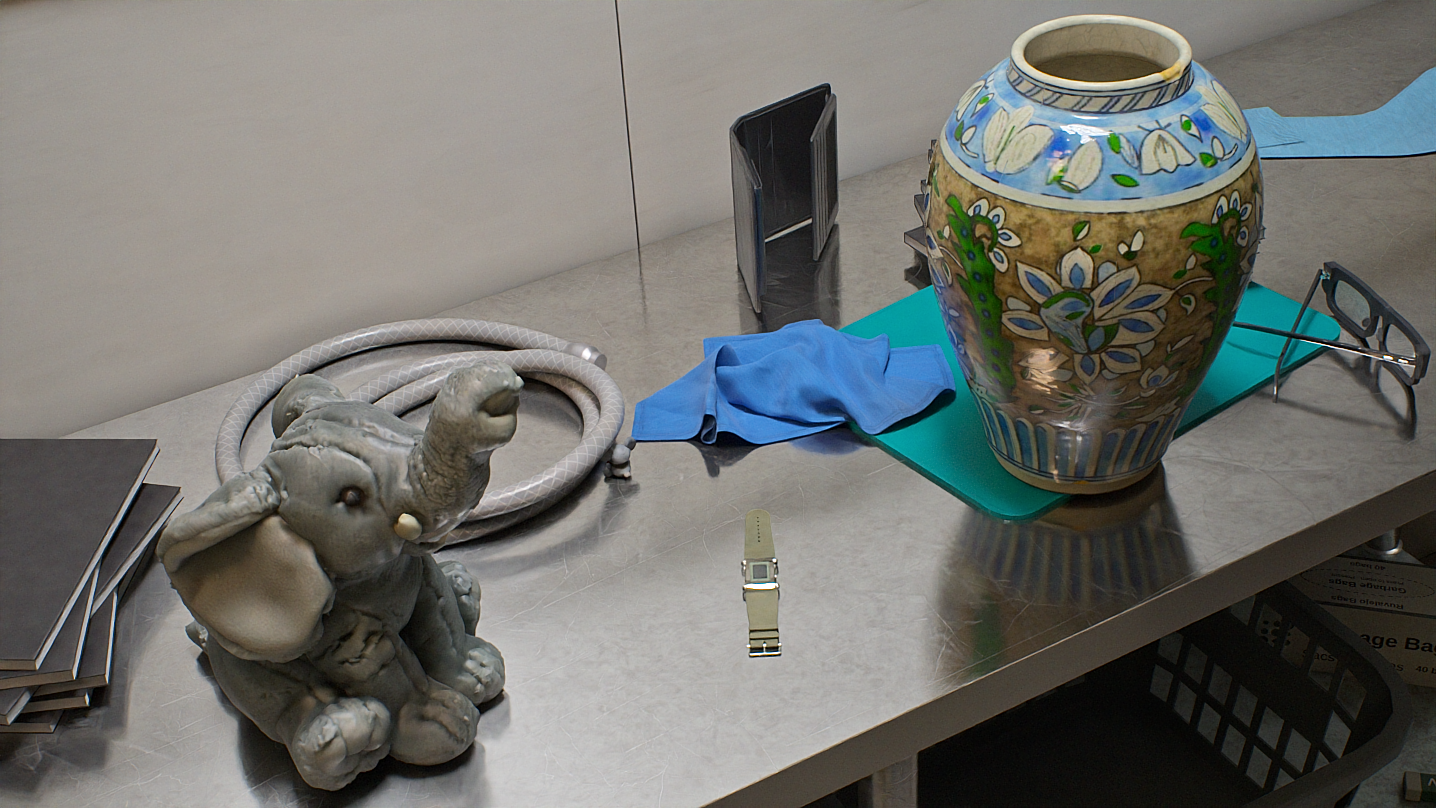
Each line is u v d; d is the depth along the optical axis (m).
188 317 1.454
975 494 1.309
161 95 1.359
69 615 1.194
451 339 1.515
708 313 1.531
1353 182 1.644
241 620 1.067
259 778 1.131
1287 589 1.875
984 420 1.306
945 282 1.222
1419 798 1.958
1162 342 1.180
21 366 1.405
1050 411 1.232
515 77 1.495
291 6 1.375
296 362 1.477
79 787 1.134
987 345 1.216
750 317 1.522
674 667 1.189
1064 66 1.265
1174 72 1.142
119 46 1.327
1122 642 1.222
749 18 1.579
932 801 1.992
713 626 1.219
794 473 1.348
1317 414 1.370
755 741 1.132
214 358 1.482
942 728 1.170
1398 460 1.320
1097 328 1.167
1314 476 1.311
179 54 1.351
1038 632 1.197
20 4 1.280
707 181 1.638
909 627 1.207
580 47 1.511
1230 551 1.251
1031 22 1.736
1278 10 1.890
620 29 1.522
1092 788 1.995
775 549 1.279
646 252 1.617
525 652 1.209
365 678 1.094
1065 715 2.085
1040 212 1.142
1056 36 1.214
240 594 1.068
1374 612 2.059
